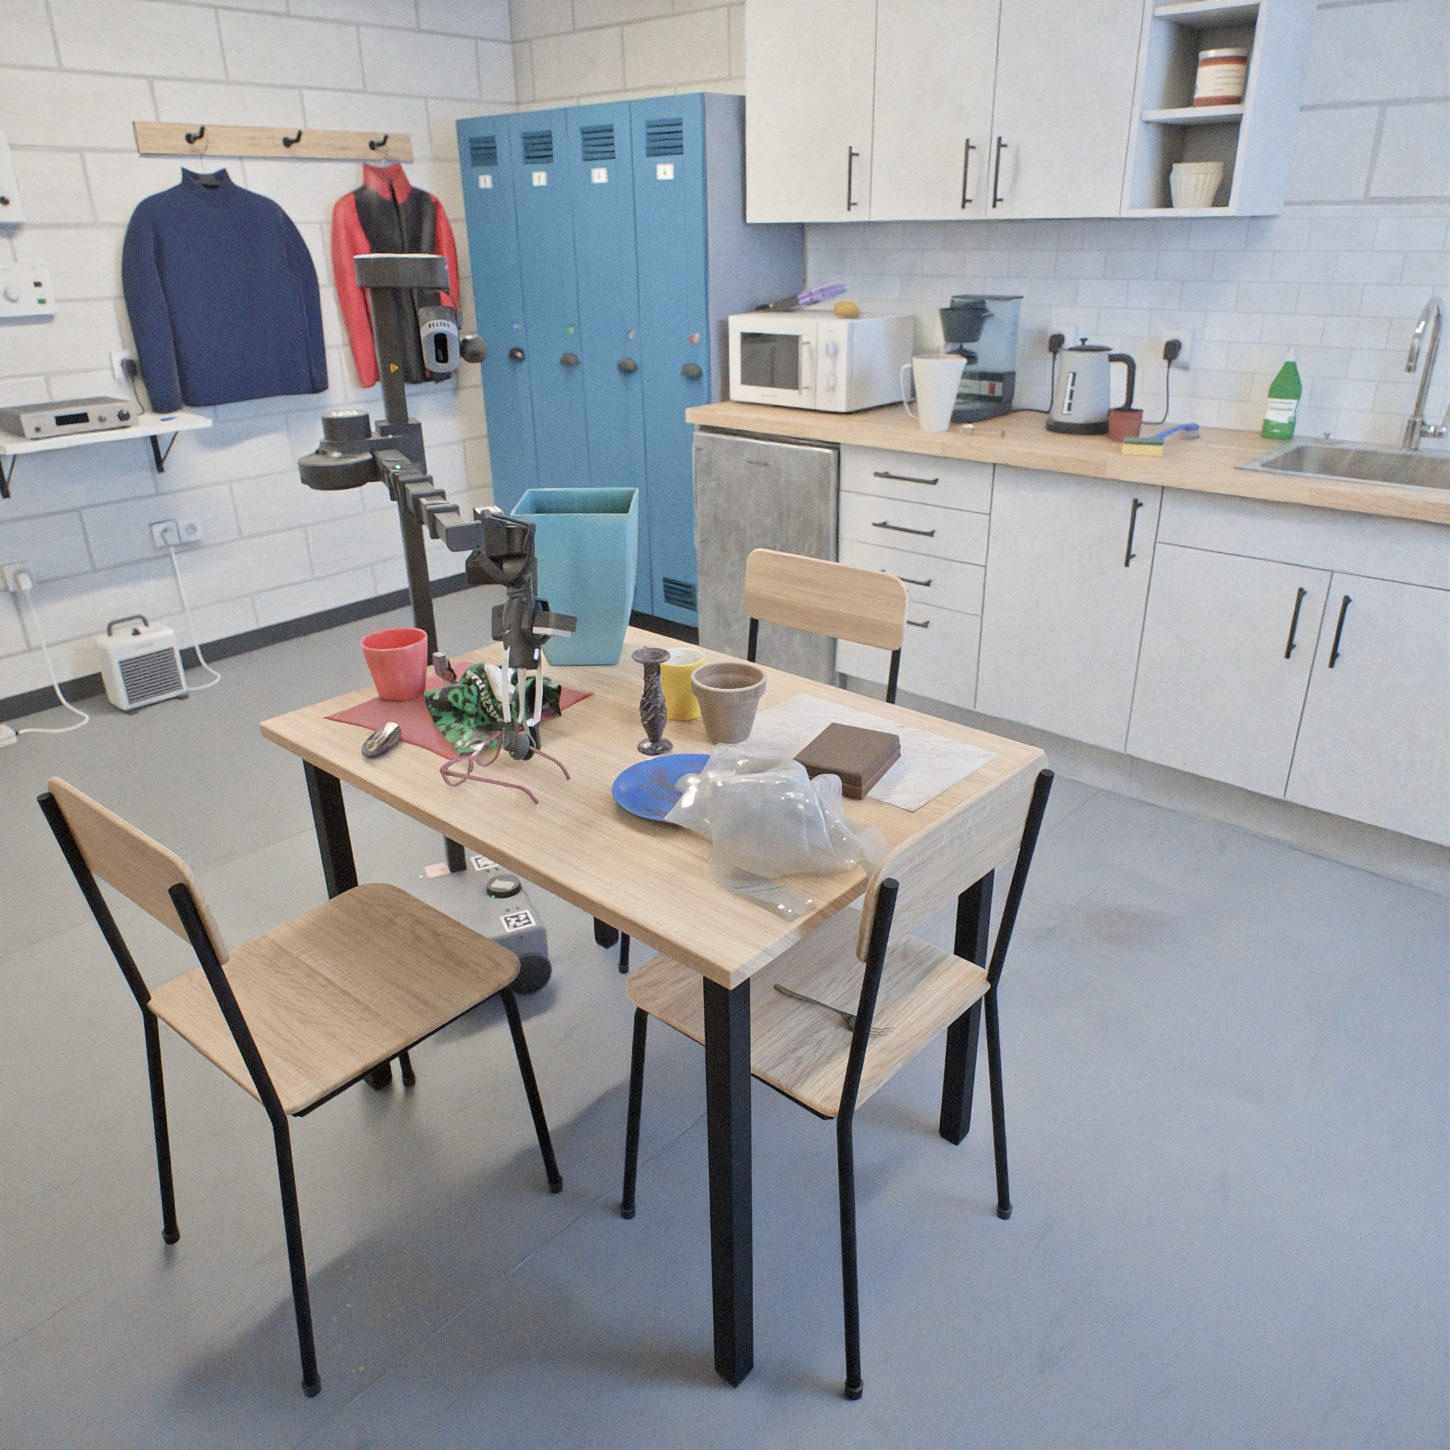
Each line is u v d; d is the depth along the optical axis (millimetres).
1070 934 2483
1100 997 2282
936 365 3013
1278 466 2741
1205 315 3020
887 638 2188
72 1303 1670
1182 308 3053
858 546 3324
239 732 3550
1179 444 2882
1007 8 2798
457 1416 1502
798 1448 1456
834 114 3203
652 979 1631
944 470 3050
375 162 4097
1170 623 2765
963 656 3201
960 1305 1643
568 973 2384
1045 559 2934
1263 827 2841
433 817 1493
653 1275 1698
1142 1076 2071
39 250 3388
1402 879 2653
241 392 3832
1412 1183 1834
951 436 3039
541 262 3952
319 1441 1474
